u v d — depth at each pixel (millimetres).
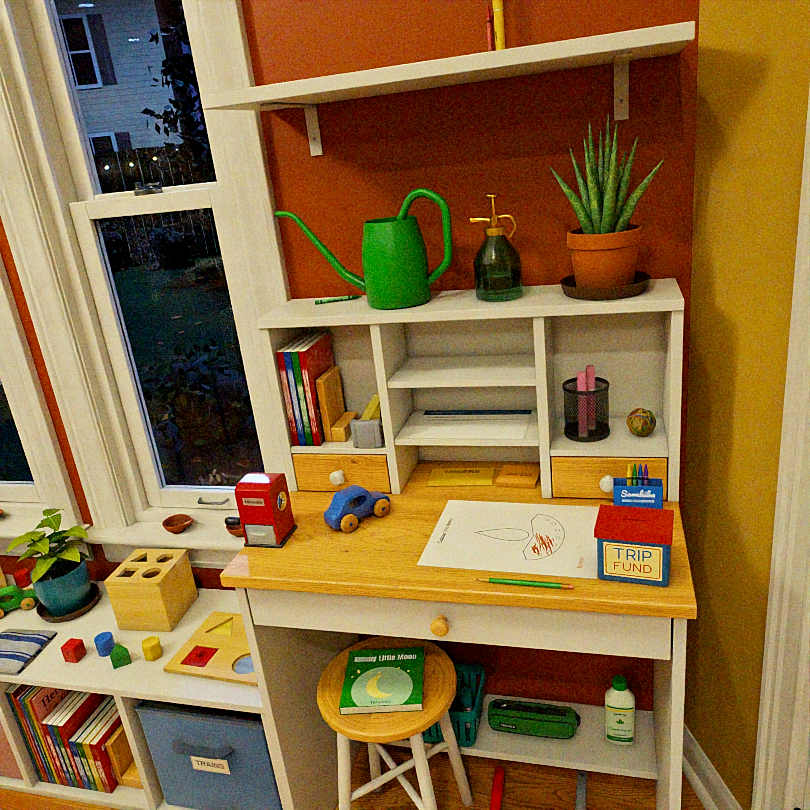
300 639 1413
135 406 1758
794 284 962
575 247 1155
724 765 1432
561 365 1352
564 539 1157
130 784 1676
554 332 1333
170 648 1601
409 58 1258
